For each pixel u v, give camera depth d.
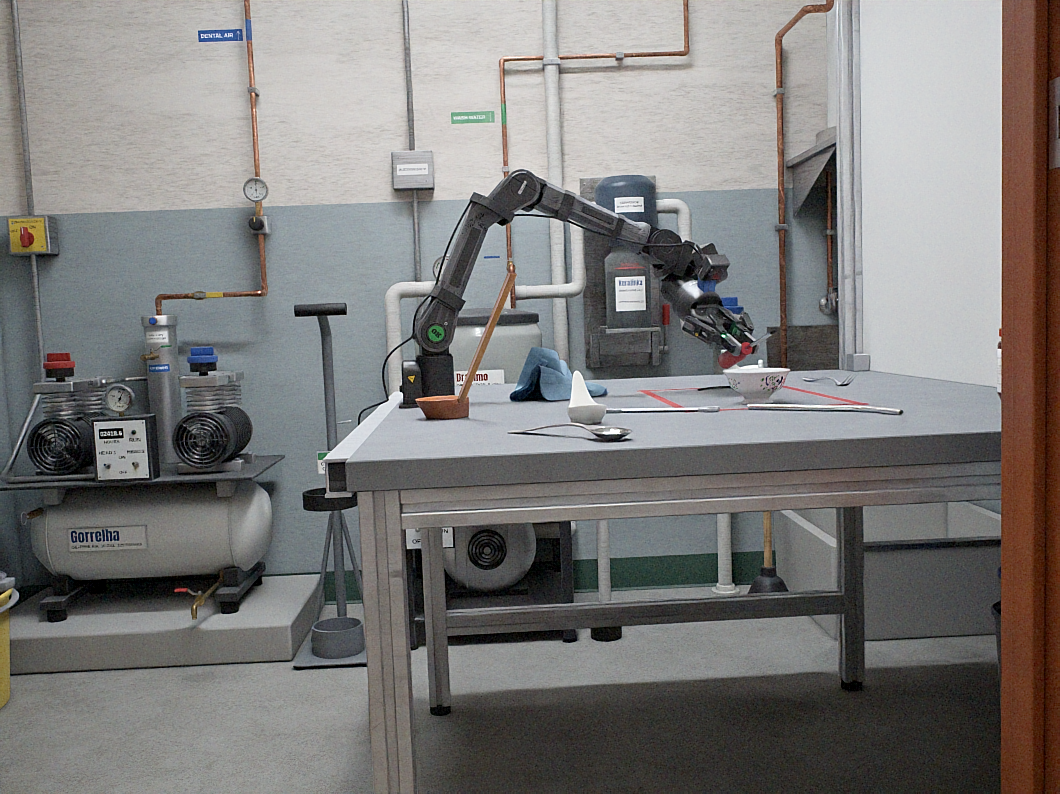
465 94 3.018
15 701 2.403
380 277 3.055
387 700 1.123
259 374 3.068
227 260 3.035
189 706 2.328
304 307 2.567
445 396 1.554
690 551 3.161
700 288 1.737
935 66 1.817
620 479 1.106
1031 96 0.818
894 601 2.581
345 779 1.924
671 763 1.937
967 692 2.229
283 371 3.069
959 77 1.731
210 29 2.977
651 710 2.198
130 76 2.981
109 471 2.620
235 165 3.013
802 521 2.882
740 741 2.023
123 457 2.618
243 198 3.022
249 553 2.774
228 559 2.745
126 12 2.965
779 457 1.103
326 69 2.998
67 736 2.182
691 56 3.031
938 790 1.789
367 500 1.092
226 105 2.997
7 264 3.014
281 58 2.991
